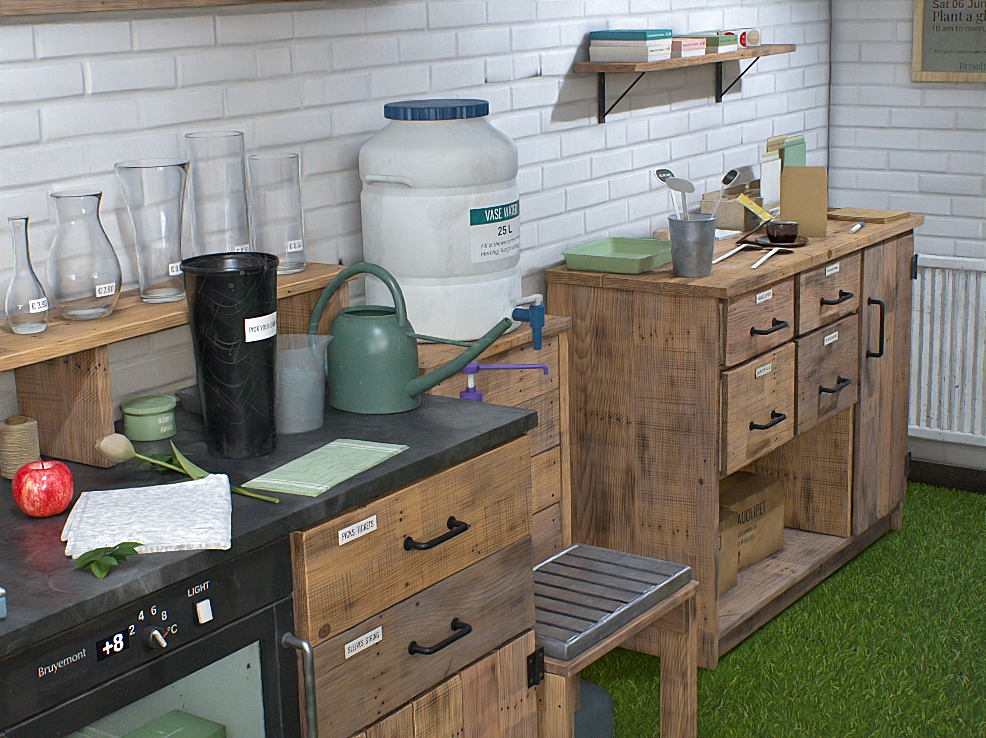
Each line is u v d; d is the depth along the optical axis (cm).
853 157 498.0
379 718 249.2
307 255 312.0
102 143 267.7
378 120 324.7
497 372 309.0
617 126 399.4
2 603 189.8
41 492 223.3
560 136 379.6
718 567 370.4
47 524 223.4
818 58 489.3
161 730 234.7
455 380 298.3
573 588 310.8
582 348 377.2
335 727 238.8
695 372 361.1
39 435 255.1
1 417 257.3
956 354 482.5
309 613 231.0
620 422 375.4
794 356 386.3
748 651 388.6
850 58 491.9
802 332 388.5
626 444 375.8
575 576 316.9
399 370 272.5
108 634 200.9
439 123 302.2
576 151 385.6
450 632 260.2
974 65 469.7
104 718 253.6
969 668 373.9
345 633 238.2
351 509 237.4
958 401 486.3
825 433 428.8
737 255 388.3
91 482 241.5
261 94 296.6
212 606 215.5
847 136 497.7
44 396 252.3
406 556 248.2
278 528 223.2
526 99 366.0
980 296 474.6
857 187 499.3
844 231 417.7
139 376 280.2
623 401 373.7
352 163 319.5
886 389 437.4
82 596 197.0
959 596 416.2
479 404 278.1
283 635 227.9
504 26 356.6
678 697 326.9
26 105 255.0
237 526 220.3
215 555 213.6
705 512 367.2
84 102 264.2
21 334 241.6
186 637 212.2
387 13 323.1
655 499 374.3
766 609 400.4
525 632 279.8
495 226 304.5
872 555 444.9
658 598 310.1
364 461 246.5
